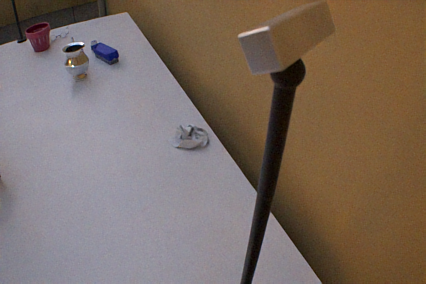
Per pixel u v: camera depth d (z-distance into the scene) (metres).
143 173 0.938
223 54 1.066
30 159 0.964
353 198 0.655
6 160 0.954
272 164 0.300
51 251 0.725
